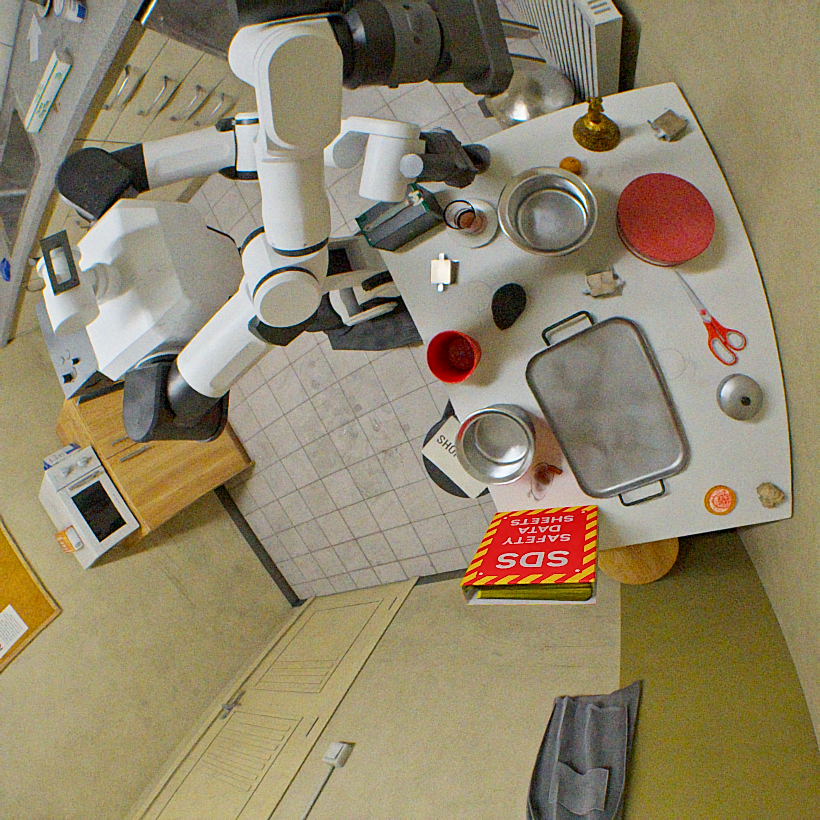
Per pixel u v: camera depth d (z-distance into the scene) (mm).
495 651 1462
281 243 301
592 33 245
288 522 2342
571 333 683
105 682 1551
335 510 2157
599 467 836
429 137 333
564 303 650
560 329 686
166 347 430
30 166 471
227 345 397
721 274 500
